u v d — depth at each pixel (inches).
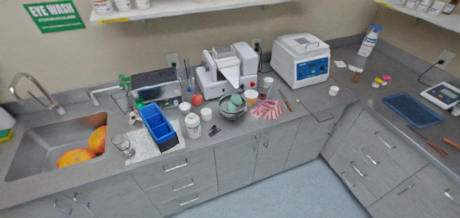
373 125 53.66
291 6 56.59
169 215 65.50
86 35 43.04
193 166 48.33
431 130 46.72
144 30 46.62
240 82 52.67
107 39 45.04
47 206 38.60
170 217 65.08
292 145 61.13
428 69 57.48
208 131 45.71
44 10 37.70
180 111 50.17
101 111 49.77
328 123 60.08
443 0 53.97
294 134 56.69
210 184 58.31
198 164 48.56
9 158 40.12
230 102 46.99
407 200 50.18
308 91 56.40
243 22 54.46
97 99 52.97
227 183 62.24
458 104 52.48
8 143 42.73
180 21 48.24
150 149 41.89
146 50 49.88
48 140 49.46
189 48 53.74
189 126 40.85
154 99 47.19
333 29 68.46
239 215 65.75
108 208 46.94
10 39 38.84
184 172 48.65
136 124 46.95
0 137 42.24
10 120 45.54
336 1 61.13
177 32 49.73
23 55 41.30
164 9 37.26
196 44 53.71
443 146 43.52
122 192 44.68
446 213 42.81
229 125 47.07
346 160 66.28
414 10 53.48
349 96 55.07
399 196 51.92
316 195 70.72
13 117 48.06
